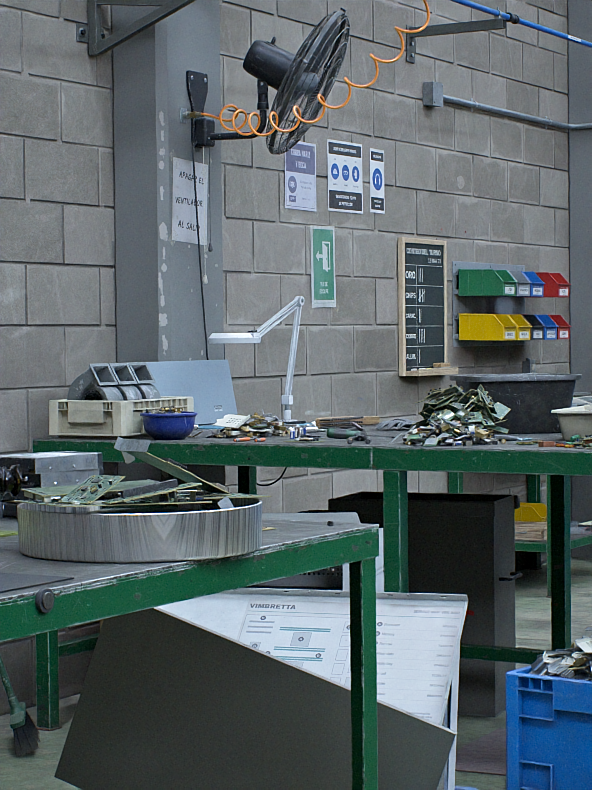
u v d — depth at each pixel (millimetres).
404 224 8445
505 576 6040
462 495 6200
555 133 9932
